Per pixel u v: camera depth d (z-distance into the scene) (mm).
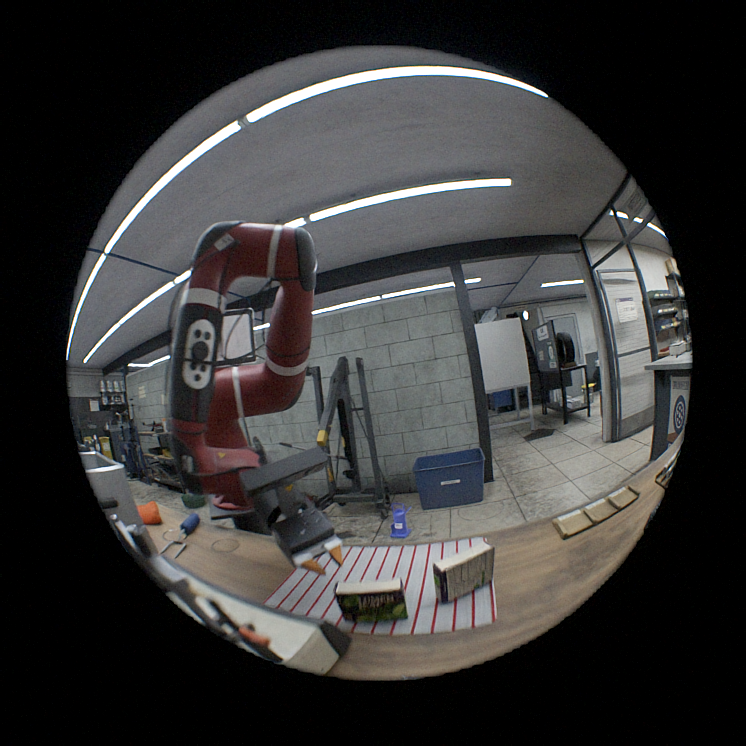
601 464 2171
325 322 3278
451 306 2996
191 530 534
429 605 296
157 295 2324
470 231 2688
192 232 1731
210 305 431
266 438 3413
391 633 240
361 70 687
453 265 2988
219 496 746
